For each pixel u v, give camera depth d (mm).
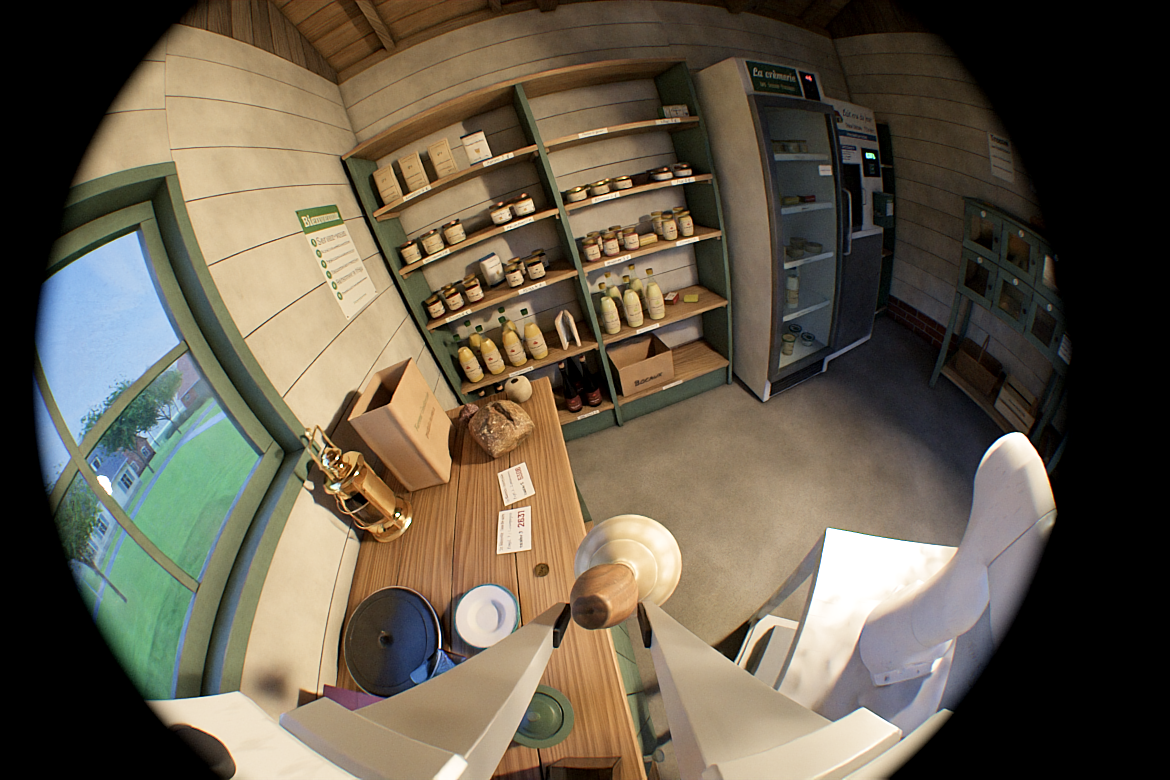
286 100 576
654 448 1752
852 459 1159
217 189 370
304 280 723
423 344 1516
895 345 1536
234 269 454
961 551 98
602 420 1964
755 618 762
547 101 1232
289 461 559
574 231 1636
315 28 546
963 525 488
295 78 594
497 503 659
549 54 1076
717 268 1582
